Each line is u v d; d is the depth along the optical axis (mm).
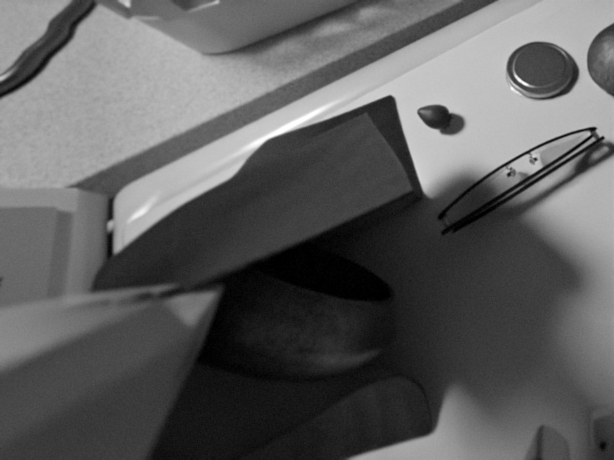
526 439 163
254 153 245
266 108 330
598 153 261
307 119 299
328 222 105
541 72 299
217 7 311
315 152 149
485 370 179
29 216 207
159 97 312
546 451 124
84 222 227
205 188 238
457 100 290
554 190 242
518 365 180
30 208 210
